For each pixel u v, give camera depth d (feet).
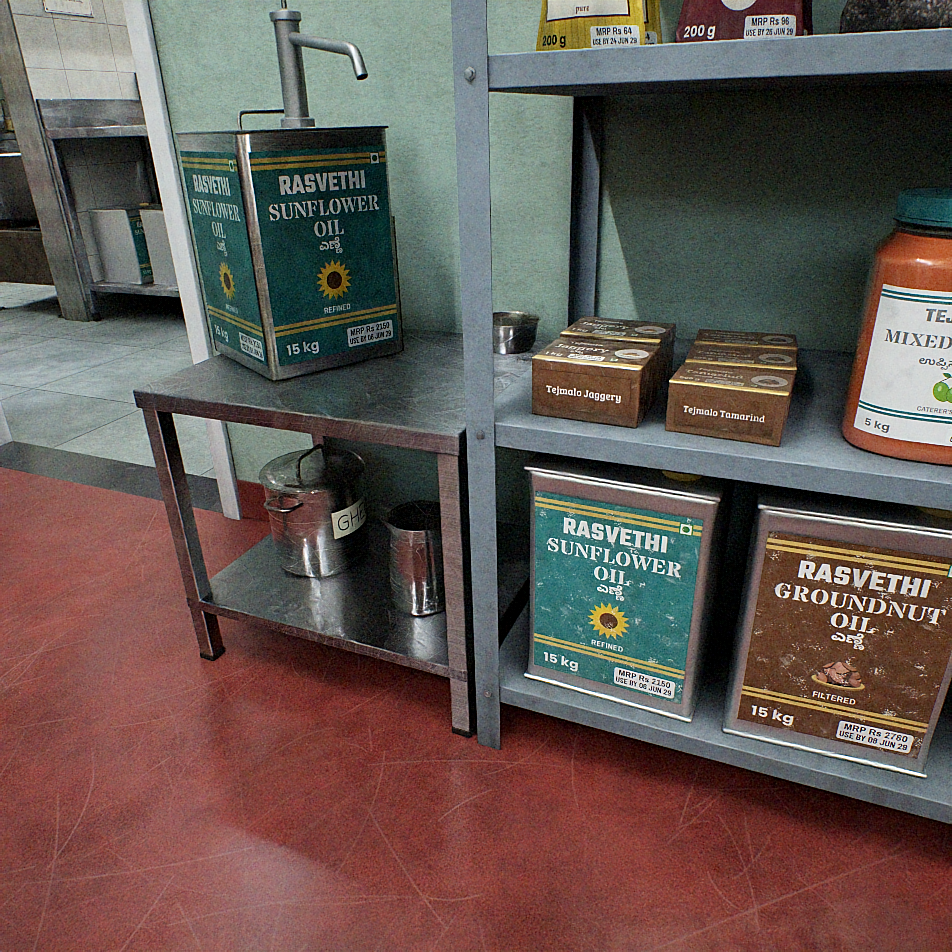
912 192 2.370
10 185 11.930
